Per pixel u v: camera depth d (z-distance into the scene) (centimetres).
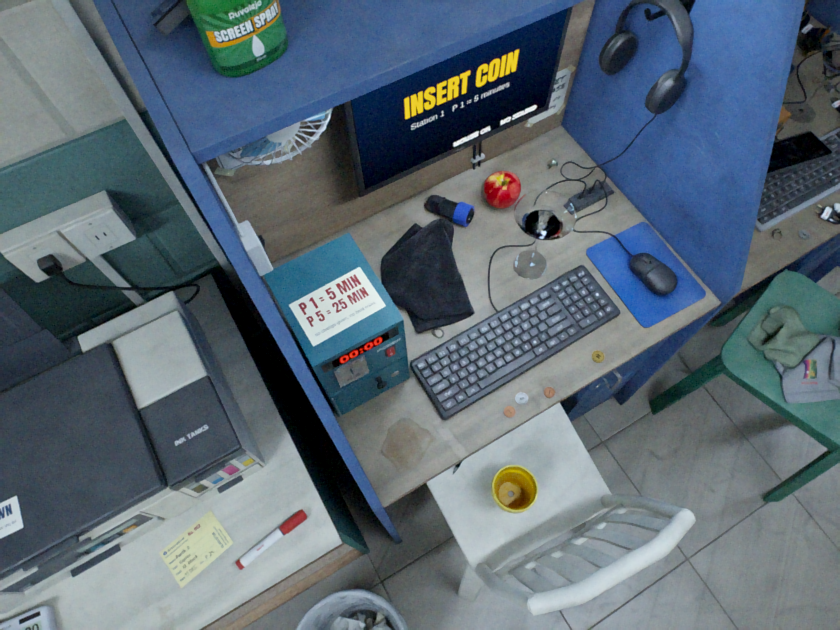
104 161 89.2
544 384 115.5
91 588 96.5
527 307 120.1
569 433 142.2
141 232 104.7
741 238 109.7
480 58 97.2
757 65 90.1
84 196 92.3
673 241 127.6
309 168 110.1
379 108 94.3
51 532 83.4
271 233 119.7
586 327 119.3
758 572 167.9
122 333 102.9
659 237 129.7
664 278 121.2
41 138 81.2
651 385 192.7
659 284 121.1
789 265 177.0
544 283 125.4
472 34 61.2
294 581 138.7
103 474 86.9
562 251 128.8
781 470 180.3
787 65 86.8
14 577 84.3
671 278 121.3
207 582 96.8
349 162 114.7
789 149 133.5
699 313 122.0
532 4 63.2
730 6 89.4
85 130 83.8
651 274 121.8
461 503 135.1
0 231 89.5
